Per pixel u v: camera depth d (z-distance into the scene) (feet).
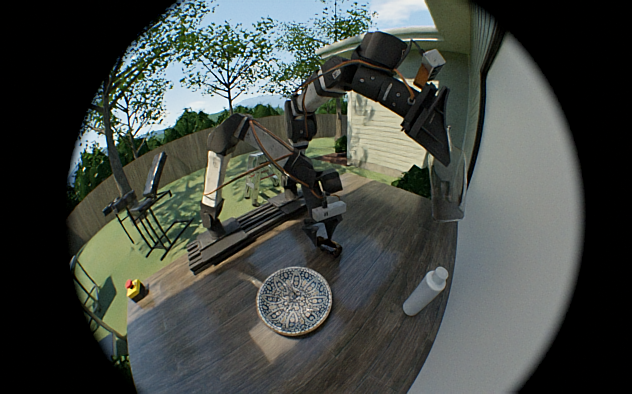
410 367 0.633
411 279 1.292
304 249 1.712
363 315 1.060
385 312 1.058
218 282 1.280
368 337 0.900
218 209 1.434
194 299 1.057
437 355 0.563
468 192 1.793
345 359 0.772
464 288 0.815
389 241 1.761
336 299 1.201
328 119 31.733
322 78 0.754
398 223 2.045
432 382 0.376
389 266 1.456
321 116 29.978
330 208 1.234
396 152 9.457
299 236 1.897
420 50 0.354
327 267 1.497
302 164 1.250
